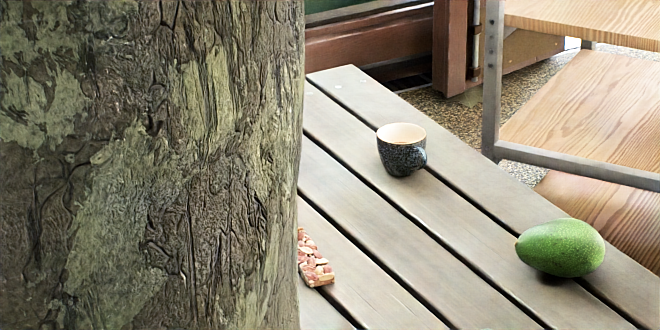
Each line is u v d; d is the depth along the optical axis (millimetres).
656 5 2543
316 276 1824
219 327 958
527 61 3507
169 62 853
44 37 803
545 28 2497
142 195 867
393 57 3459
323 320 1766
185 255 911
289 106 1009
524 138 2621
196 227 912
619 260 1877
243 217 966
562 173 2928
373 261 1902
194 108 875
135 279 891
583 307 1784
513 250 1900
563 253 1803
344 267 1869
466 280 1838
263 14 932
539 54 3523
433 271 1857
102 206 855
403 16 3456
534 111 2715
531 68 3537
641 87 2800
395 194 2032
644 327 1751
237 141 937
